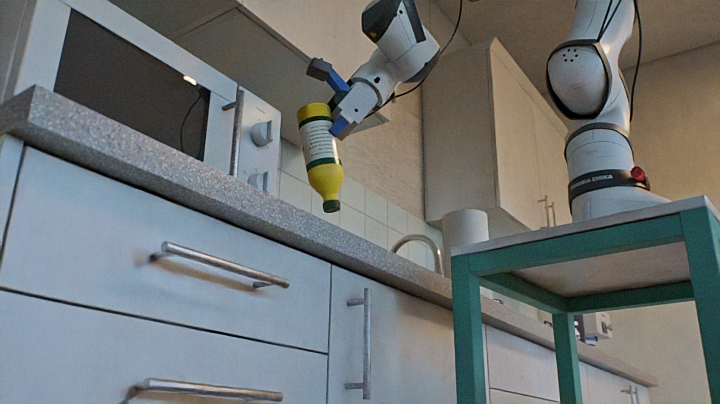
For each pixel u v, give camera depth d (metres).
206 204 0.754
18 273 0.572
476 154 2.514
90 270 0.633
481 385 0.947
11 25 0.805
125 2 1.314
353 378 0.967
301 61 1.501
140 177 0.681
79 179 0.642
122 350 0.646
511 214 2.464
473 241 1.473
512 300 3.201
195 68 0.986
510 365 1.503
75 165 0.641
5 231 0.575
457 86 2.672
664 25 3.252
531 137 2.888
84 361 0.609
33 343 0.571
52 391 0.577
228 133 1.019
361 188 2.190
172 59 0.949
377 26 1.215
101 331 0.630
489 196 2.422
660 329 3.112
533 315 3.437
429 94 2.748
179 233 0.736
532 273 1.112
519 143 2.721
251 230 0.844
